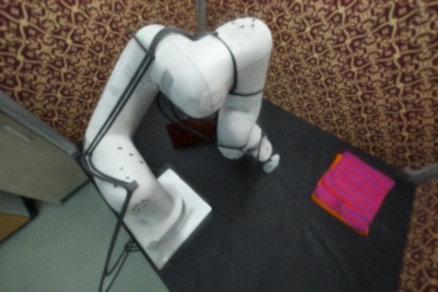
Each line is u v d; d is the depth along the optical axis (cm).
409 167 52.9
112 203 22.8
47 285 107.1
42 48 40.4
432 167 48.0
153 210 29.8
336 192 49.6
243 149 34.8
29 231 124.8
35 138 94.5
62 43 42.6
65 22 40.8
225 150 36.9
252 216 47.0
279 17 51.0
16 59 38.3
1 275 110.0
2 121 80.0
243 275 39.5
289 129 65.4
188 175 54.1
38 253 116.9
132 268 112.2
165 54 18.3
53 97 47.7
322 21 44.7
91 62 49.8
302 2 45.0
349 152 59.3
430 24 33.7
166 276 39.4
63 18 40.2
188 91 16.9
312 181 53.1
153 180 26.6
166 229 37.5
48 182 114.9
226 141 31.8
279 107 72.5
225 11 61.5
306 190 51.4
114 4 46.0
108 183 22.7
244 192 51.0
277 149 60.0
